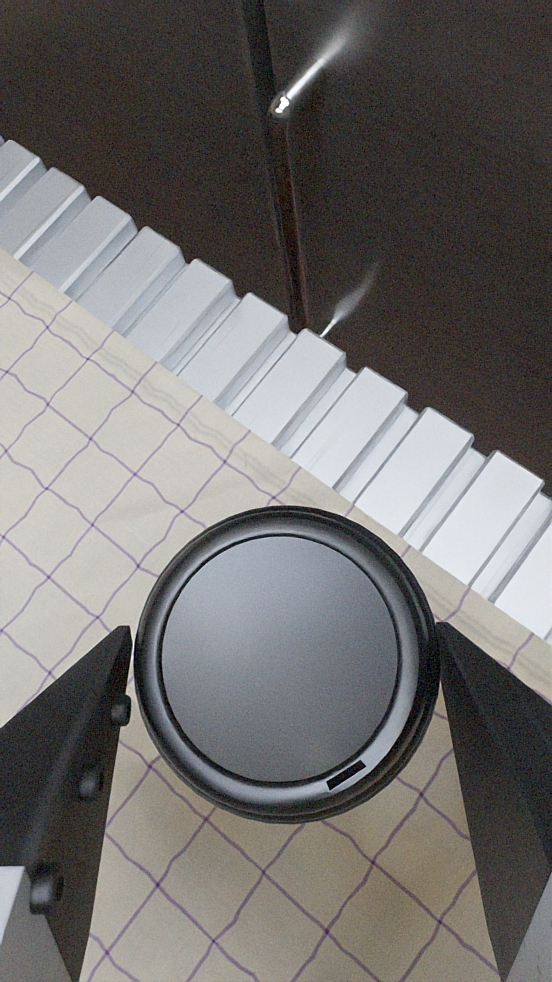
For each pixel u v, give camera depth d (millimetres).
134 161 814
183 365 285
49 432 268
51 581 250
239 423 260
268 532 135
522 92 381
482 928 202
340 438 254
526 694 116
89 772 105
